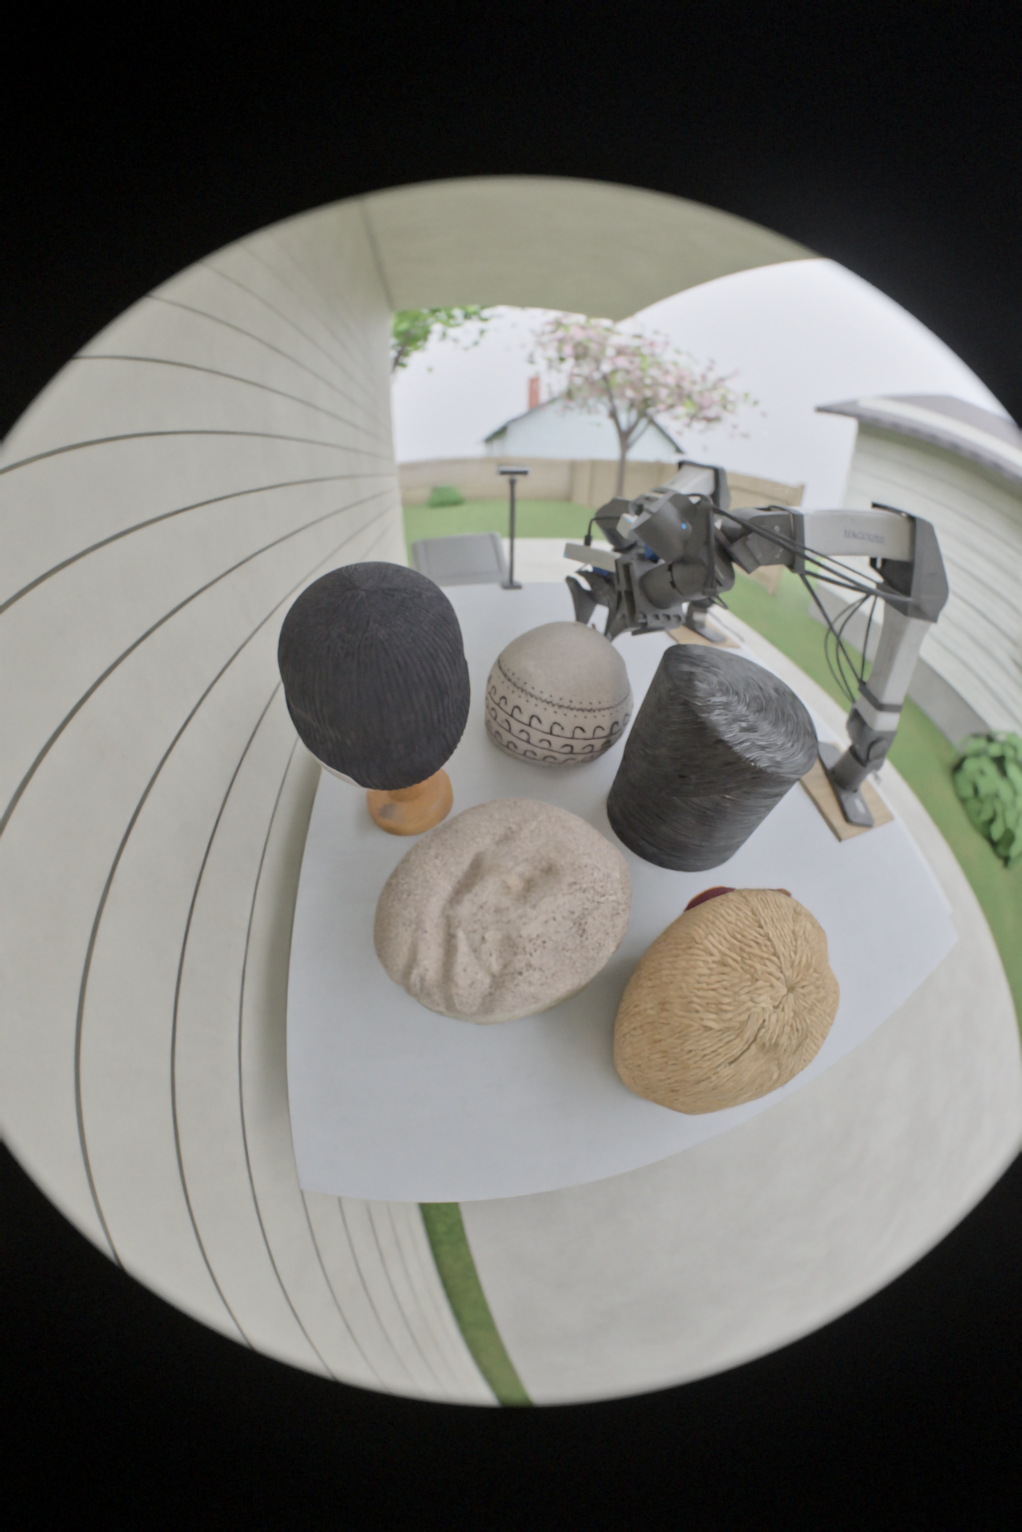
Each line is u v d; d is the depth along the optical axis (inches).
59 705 4.95
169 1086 6.03
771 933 8.14
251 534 15.76
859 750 16.08
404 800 16.58
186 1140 5.17
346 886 14.94
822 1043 6.39
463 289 28.62
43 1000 2.71
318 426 21.62
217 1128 7.01
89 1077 3.01
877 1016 9.65
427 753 11.61
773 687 12.00
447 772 19.59
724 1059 6.77
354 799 18.23
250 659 17.73
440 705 10.63
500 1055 10.73
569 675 16.49
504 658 18.39
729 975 7.78
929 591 7.69
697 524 10.58
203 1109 6.95
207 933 11.63
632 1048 8.61
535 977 8.39
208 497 10.49
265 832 18.61
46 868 4.23
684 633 32.56
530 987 8.42
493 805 10.33
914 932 12.00
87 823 6.21
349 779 11.45
